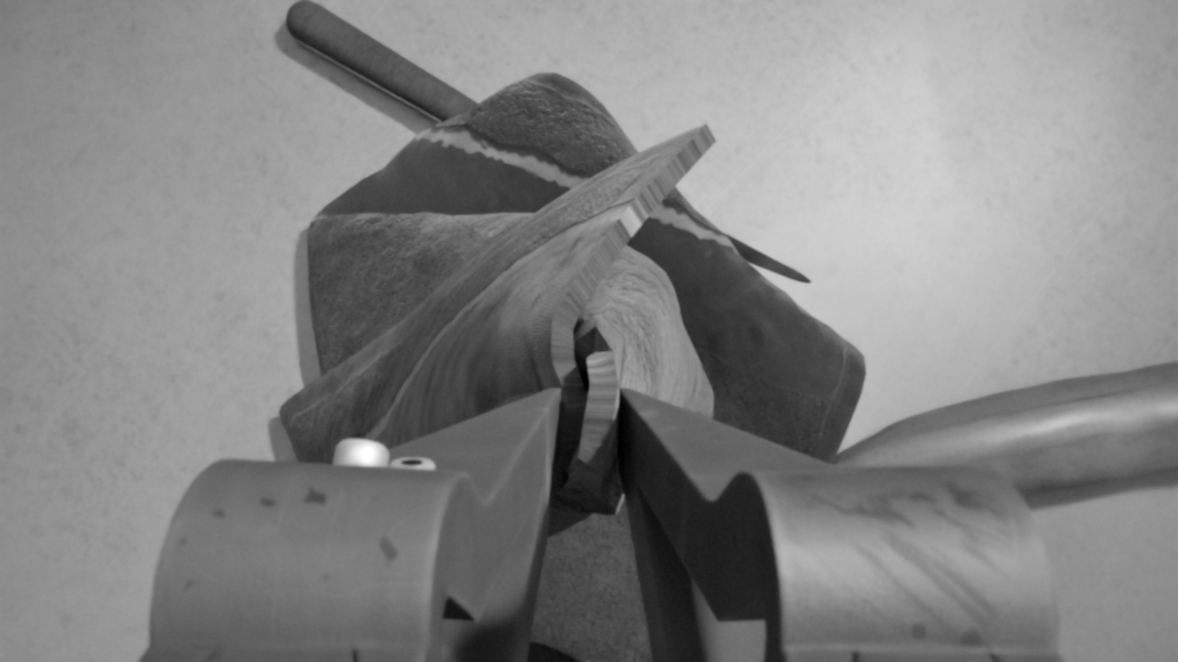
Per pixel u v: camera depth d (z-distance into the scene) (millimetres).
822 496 70
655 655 114
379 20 340
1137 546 329
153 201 335
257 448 329
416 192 318
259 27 340
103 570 326
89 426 329
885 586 66
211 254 334
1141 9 343
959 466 75
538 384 147
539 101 308
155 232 334
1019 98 340
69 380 330
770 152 338
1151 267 336
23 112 337
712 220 336
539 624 297
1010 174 338
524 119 306
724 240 303
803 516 69
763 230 336
